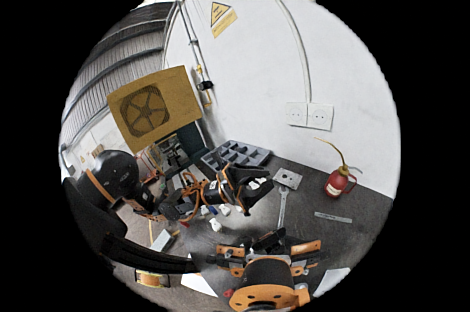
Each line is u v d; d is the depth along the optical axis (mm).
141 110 498
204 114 935
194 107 752
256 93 400
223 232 258
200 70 511
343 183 173
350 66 77
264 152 535
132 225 999
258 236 221
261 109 432
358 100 110
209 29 297
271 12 107
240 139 701
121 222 85
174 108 652
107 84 987
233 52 333
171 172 862
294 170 387
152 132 593
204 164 644
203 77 548
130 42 816
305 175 342
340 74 119
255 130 540
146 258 96
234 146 694
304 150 360
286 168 414
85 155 842
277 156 505
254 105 449
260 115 456
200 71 514
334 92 166
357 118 135
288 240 108
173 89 599
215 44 356
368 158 129
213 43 358
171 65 919
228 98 557
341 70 109
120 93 353
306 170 360
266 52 246
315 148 312
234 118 624
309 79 200
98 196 62
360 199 133
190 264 199
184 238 252
